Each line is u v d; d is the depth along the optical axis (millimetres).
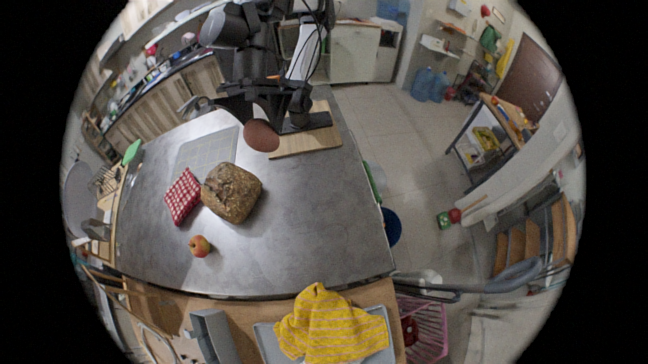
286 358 259
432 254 1065
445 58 1463
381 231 397
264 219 414
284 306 348
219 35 127
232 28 133
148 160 522
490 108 749
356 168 477
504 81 1300
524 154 462
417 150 1498
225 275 343
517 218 1087
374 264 362
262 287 337
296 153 496
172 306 296
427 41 1185
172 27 683
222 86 200
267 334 293
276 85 263
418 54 1465
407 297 847
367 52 1523
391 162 1434
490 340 350
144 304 257
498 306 510
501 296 720
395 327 309
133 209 407
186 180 430
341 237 394
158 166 501
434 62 1549
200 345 195
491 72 1322
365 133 1581
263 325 299
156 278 302
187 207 404
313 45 356
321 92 639
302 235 397
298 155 498
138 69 887
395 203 1266
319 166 481
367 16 1370
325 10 290
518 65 793
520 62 709
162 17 531
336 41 1372
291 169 478
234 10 121
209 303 330
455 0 585
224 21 115
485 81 1518
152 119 1277
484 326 515
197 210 421
